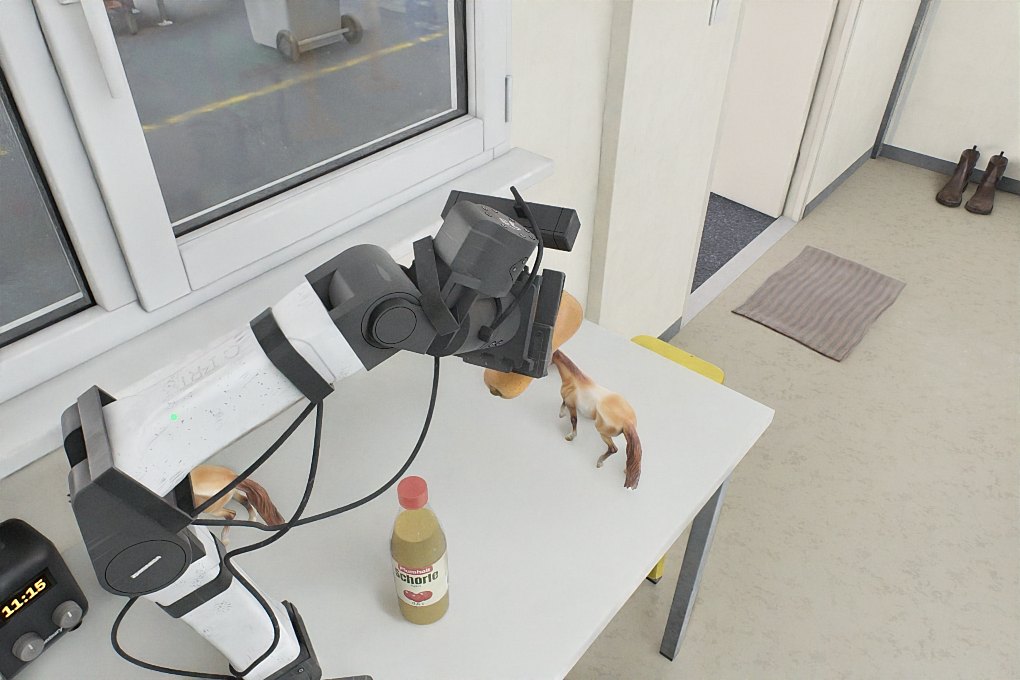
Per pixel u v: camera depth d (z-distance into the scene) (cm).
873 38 294.4
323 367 54.2
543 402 122.4
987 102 332.1
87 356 92.5
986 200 326.1
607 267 185.8
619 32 151.6
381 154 117.2
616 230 181.2
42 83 76.3
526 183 135.2
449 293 57.7
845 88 292.9
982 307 272.0
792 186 314.3
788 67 288.8
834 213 326.0
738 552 188.1
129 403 52.8
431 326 55.7
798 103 292.1
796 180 311.9
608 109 162.1
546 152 152.7
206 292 102.1
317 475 109.7
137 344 95.6
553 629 91.0
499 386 76.1
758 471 209.3
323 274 55.7
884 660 166.1
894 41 319.6
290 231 106.2
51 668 86.4
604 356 131.7
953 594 179.2
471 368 128.9
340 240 116.1
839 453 214.9
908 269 291.4
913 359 248.4
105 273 89.9
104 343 93.6
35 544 81.6
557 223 64.8
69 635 89.7
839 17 271.8
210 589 61.3
